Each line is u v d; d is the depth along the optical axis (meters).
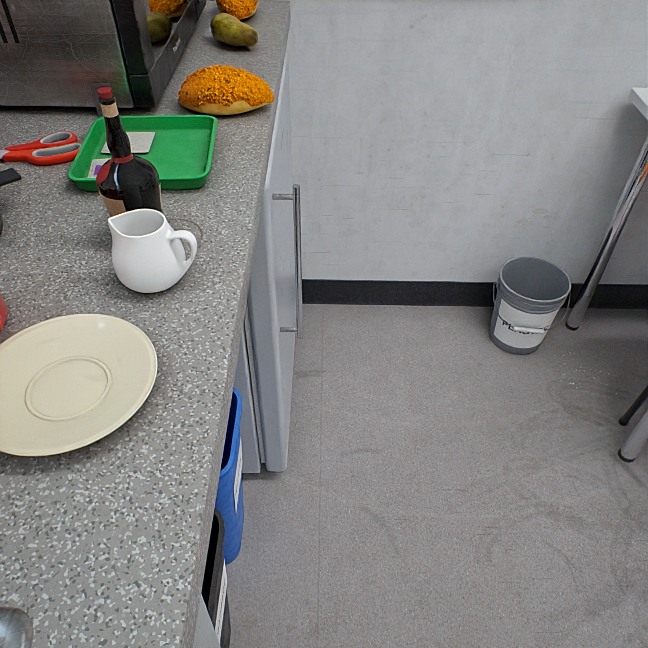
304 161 1.546
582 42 1.329
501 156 1.532
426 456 1.498
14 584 0.374
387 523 1.366
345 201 1.633
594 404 1.627
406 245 1.741
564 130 1.480
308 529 1.352
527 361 1.739
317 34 1.321
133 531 0.400
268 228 0.905
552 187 1.597
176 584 0.375
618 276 1.821
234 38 1.022
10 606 0.364
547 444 1.530
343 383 1.667
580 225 1.686
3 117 0.845
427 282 1.835
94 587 0.373
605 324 1.858
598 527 1.367
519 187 1.598
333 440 1.528
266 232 0.908
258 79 0.847
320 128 1.481
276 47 1.062
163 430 0.460
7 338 0.529
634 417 1.597
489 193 1.612
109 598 0.369
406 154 1.530
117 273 0.555
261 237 0.914
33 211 0.675
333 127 1.478
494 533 1.352
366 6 1.279
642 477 1.464
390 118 1.461
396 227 1.695
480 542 1.336
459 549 1.324
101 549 0.391
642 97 1.338
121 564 0.384
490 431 1.557
